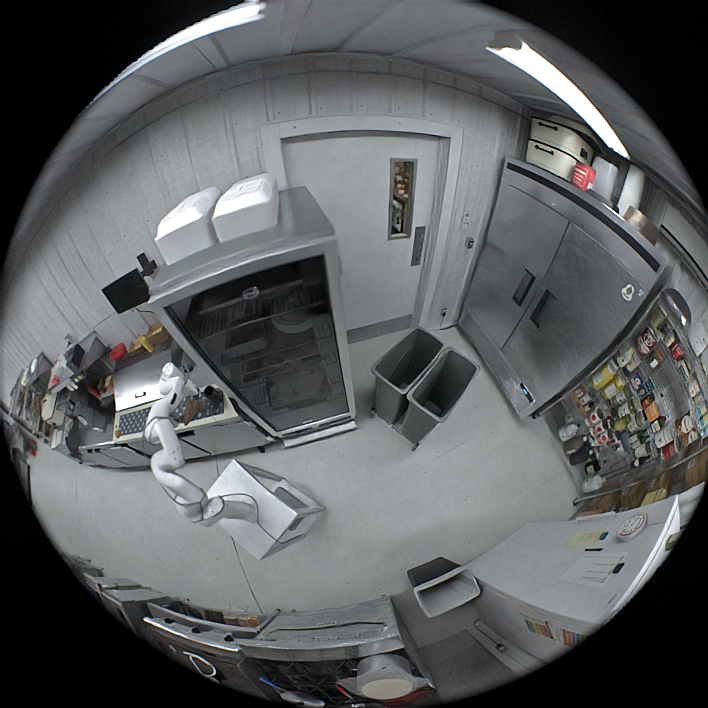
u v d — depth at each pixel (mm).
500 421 2061
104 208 545
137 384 1213
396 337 2725
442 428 2066
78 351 840
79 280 702
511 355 1909
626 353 931
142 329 1343
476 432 2016
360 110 812
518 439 1922
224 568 1146
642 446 750
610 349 1354
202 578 999
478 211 1611
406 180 3573
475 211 1606
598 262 824
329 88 649
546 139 738
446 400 1930
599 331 952
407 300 2391
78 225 459
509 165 1130
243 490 955
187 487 578
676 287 466
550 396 1497
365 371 2461
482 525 1457
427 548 1389
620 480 1071
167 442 559
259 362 1195
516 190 1208
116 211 631
